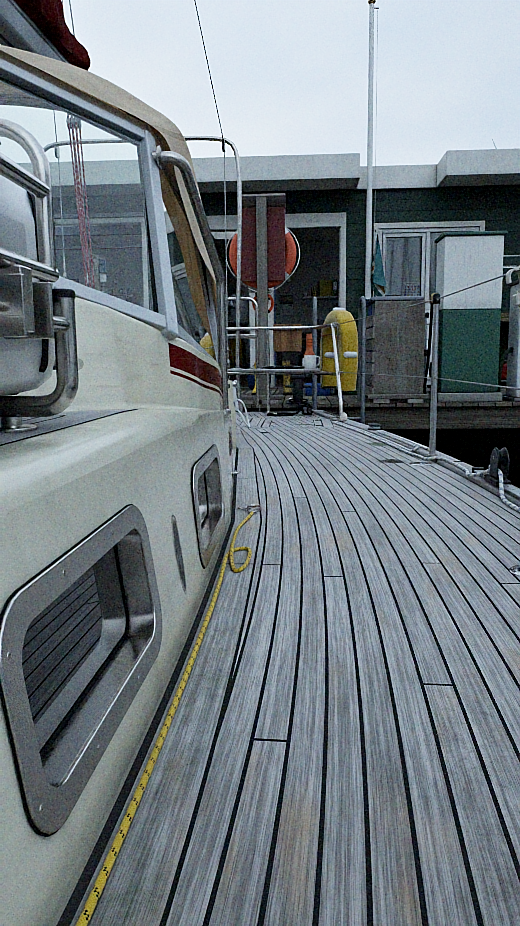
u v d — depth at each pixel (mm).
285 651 944
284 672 881
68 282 1167
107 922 494
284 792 639
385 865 546
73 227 10822
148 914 500
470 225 8601
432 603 1120
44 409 766
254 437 3464
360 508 1824
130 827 593
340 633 1003
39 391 1075
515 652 933
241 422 4269
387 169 8505
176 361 1324
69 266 12763
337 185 8441
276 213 5800
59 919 497
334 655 930
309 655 931
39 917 471
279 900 512
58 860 508
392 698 811
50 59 1584
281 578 1255
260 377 5934
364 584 1217
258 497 1982
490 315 5780
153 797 634
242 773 669
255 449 3013
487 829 586
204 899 514
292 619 1059
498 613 1074
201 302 2096
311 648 953
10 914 438
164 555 913
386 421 5929
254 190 8645
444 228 8651
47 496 571
